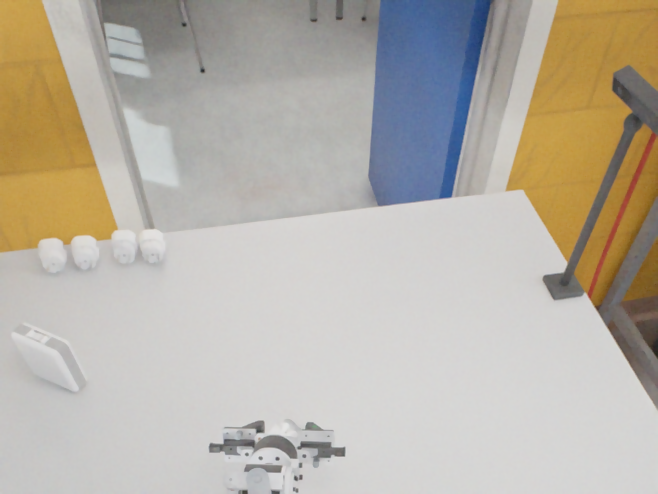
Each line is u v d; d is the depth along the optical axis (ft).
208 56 10.043
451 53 5.074
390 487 3.060
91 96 3.901
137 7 10.738
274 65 10.000
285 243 3.919
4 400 3.213
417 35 5.802
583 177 5.495
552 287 3.775
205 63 9.933
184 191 8.302
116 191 4.461
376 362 3.461
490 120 4.940
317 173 8.634
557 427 3.293
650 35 4.551
